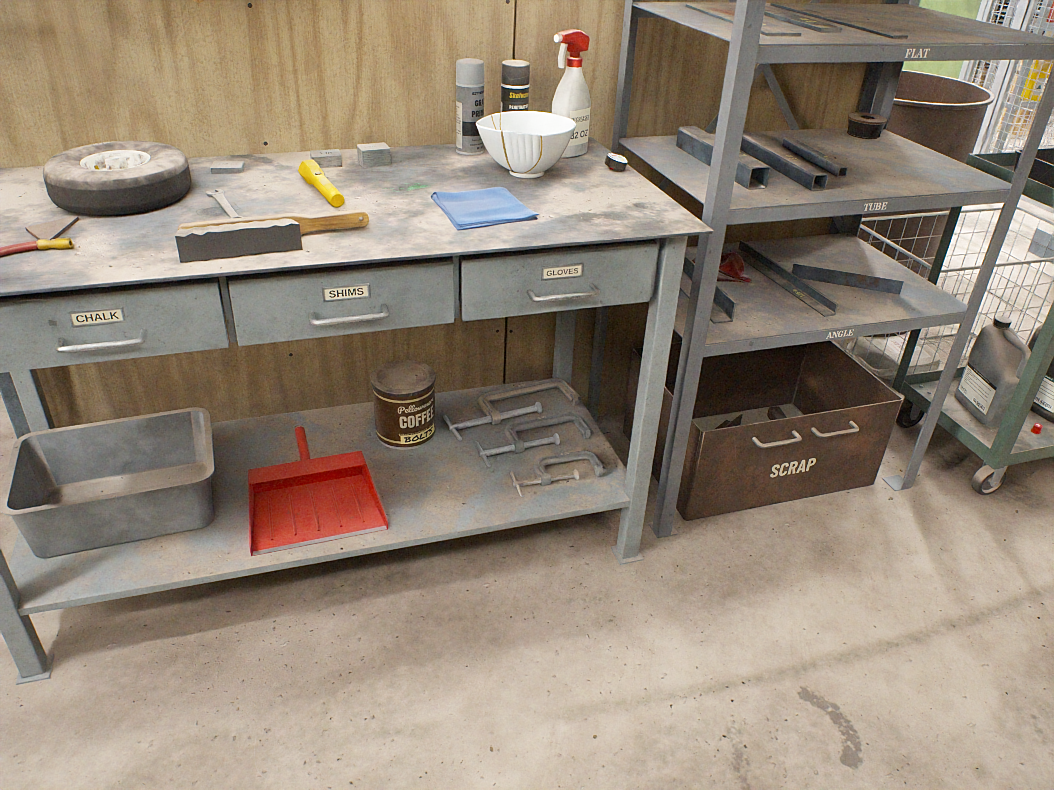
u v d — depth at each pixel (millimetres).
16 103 1687
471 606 1949
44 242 1382
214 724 1655
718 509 2247
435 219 1579
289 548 1803
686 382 1910
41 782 1533
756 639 1899
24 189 1633
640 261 1632
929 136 2767
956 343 2121
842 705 1755
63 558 1749
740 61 1524
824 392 2567
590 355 2486
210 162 1816
